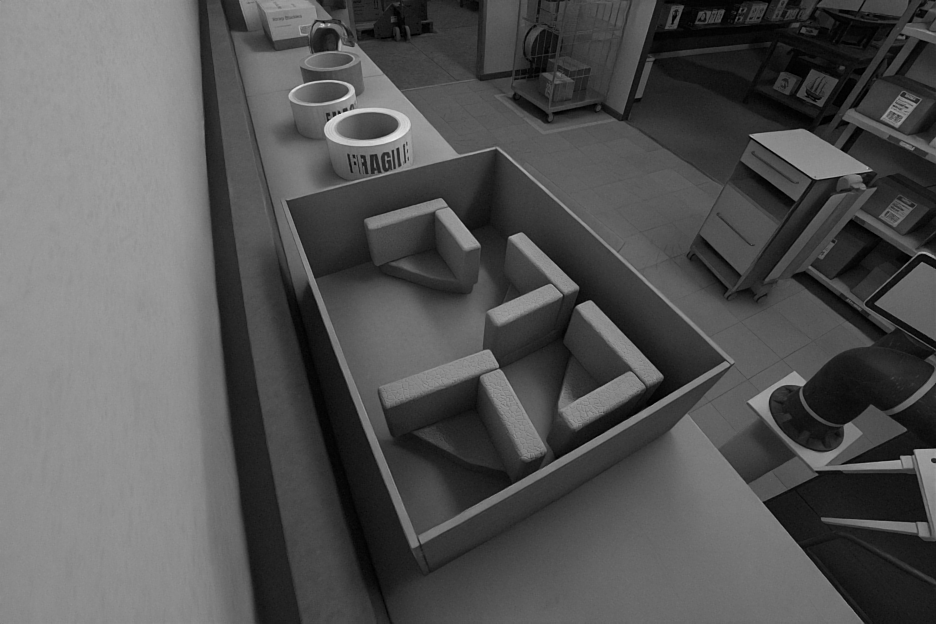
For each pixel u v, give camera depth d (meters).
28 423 0.107
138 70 0.319
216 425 0.246
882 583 1.117
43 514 0.101
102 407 0.142
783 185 1.933
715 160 3.620
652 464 0.272
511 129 3.849
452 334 0.336
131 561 0.128
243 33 0.885
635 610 0.217
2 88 0.140
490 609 0.217
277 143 0.547
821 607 0.217
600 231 0.896
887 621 1.125
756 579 0.227
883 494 1.067
